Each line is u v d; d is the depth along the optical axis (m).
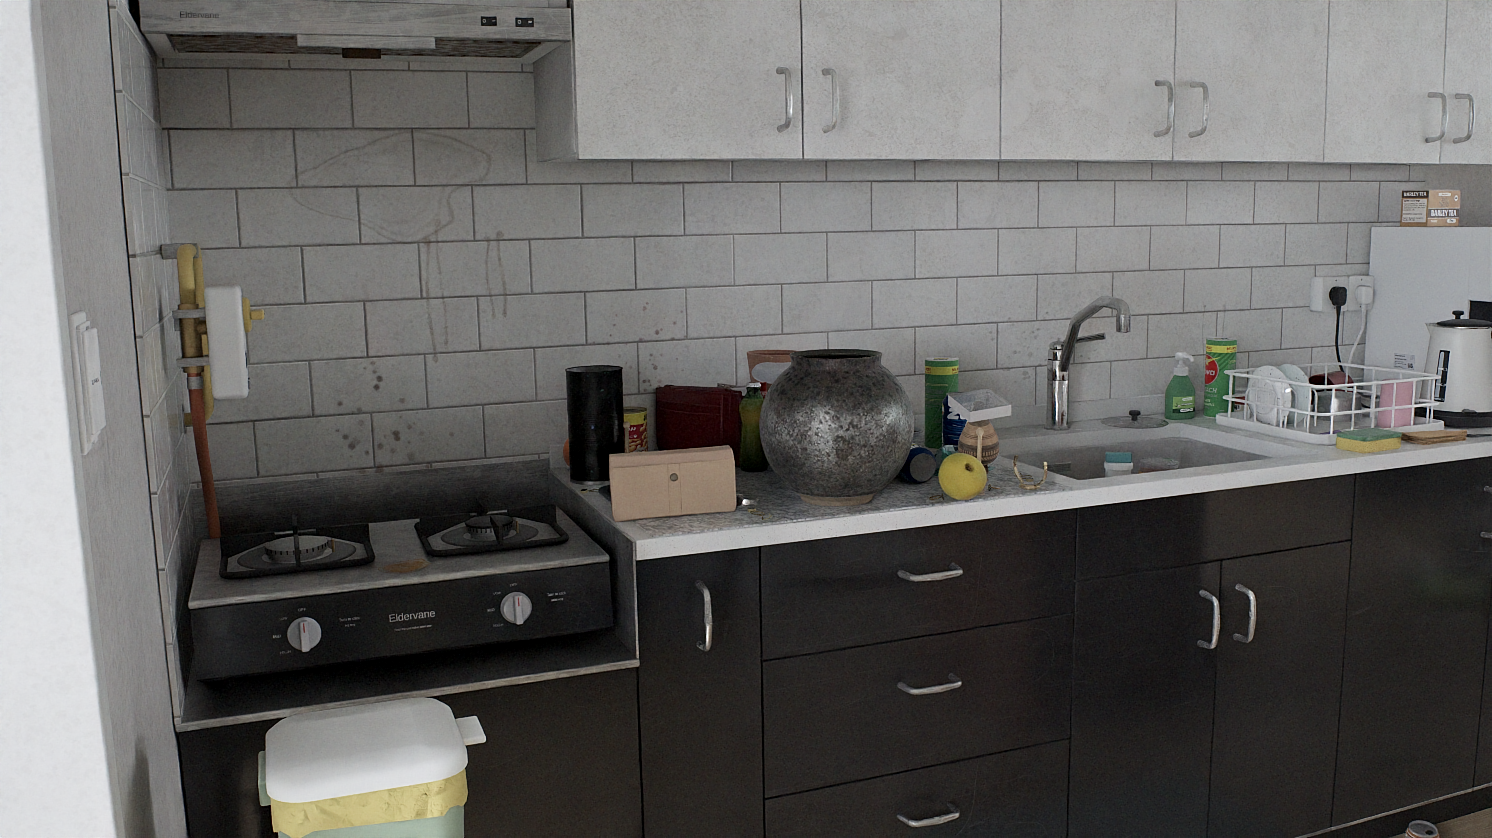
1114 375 2.775
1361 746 2.425
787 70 2.020
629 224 2.328
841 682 1.972
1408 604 2.416
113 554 1.198
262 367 2.129
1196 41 2.348
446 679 1.750
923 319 2.580
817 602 1.936
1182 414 2.738
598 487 2.146
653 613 1.840
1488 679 2.538
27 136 0.922
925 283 2.570
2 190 0.921
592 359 2.338
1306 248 2.928
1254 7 2.387
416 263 2.198
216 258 2.078
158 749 1.419
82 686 0.989
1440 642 2.467
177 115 2.025
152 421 1.560
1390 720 2.445
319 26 1.789
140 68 1.718
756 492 2.082
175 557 1.721
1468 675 2.512
